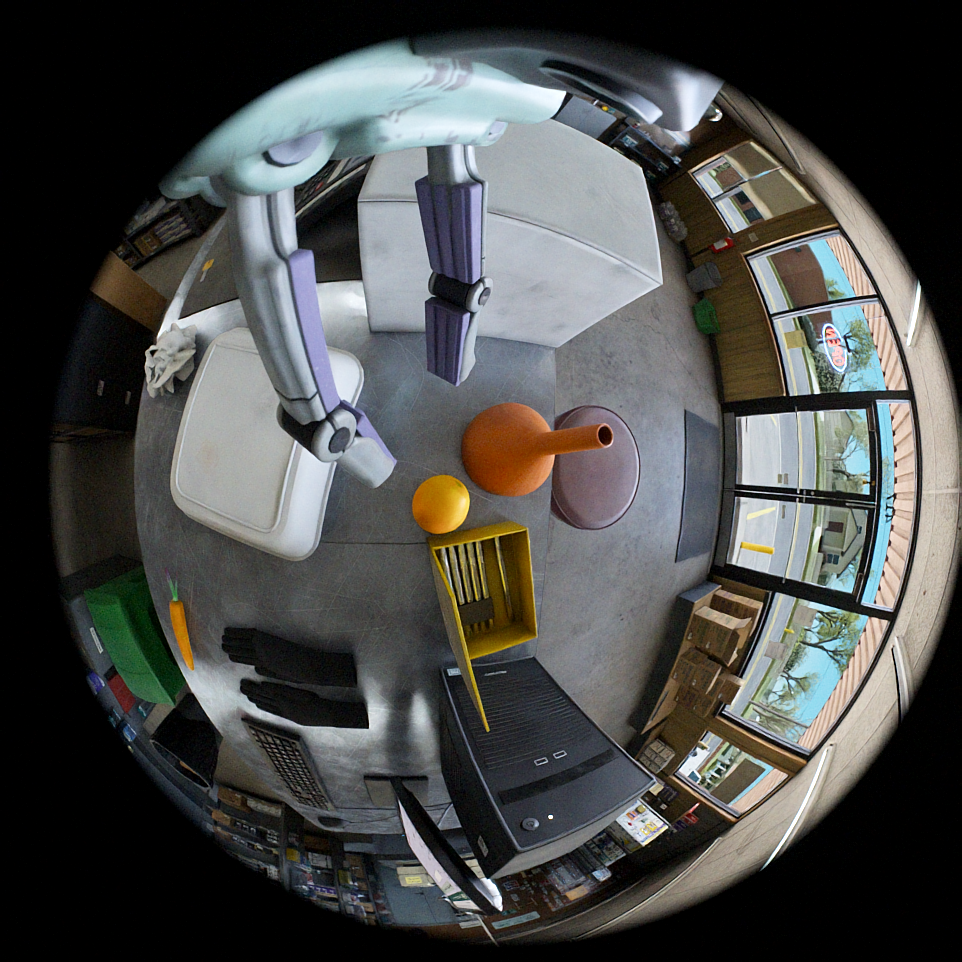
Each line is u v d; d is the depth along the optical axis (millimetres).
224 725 153
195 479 140
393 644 309
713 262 1844
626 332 1766
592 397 1643
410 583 317
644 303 1870
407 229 125
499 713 250
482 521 350
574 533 1643
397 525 308
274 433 180
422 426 313
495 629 364
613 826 1351
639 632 2056
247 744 169
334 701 260
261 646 212
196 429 137
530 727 228
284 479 185
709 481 2361
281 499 185
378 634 301
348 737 272
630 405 1789
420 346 303
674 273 2150
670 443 2013
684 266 2292
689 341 2181
